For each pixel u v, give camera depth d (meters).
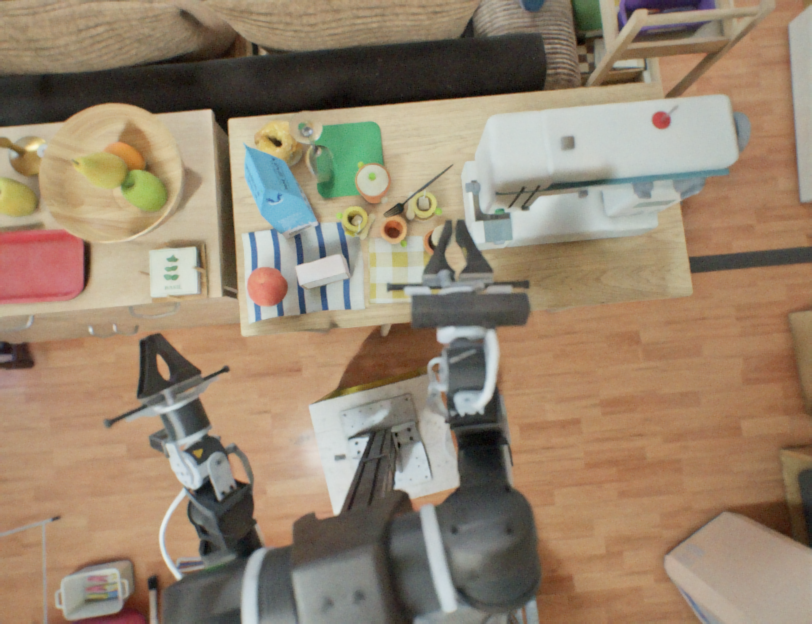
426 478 1.134
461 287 0.495
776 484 1.601
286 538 1.586
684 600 1.566
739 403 1.626
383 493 0.636
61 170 0.842
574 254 0.924
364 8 0.902
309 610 0.389
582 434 1.617
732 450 1.611
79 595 1.538
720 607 1.290
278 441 1.615
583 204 0.856
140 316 0.944
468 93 1.000
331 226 0.928
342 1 0.884
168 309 1.062
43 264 0.880
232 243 0.987
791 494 1.580
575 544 1.583
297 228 0.895
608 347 1.644
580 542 1.584
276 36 0.928
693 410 1.624
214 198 0.894
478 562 0.404
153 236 0.887
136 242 0.886
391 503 0.495
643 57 1.013
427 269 0.519
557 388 1.631
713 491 1.599
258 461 1.609
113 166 0.777
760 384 1.632
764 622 1.154
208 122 0.907
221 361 1.641
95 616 1.520
